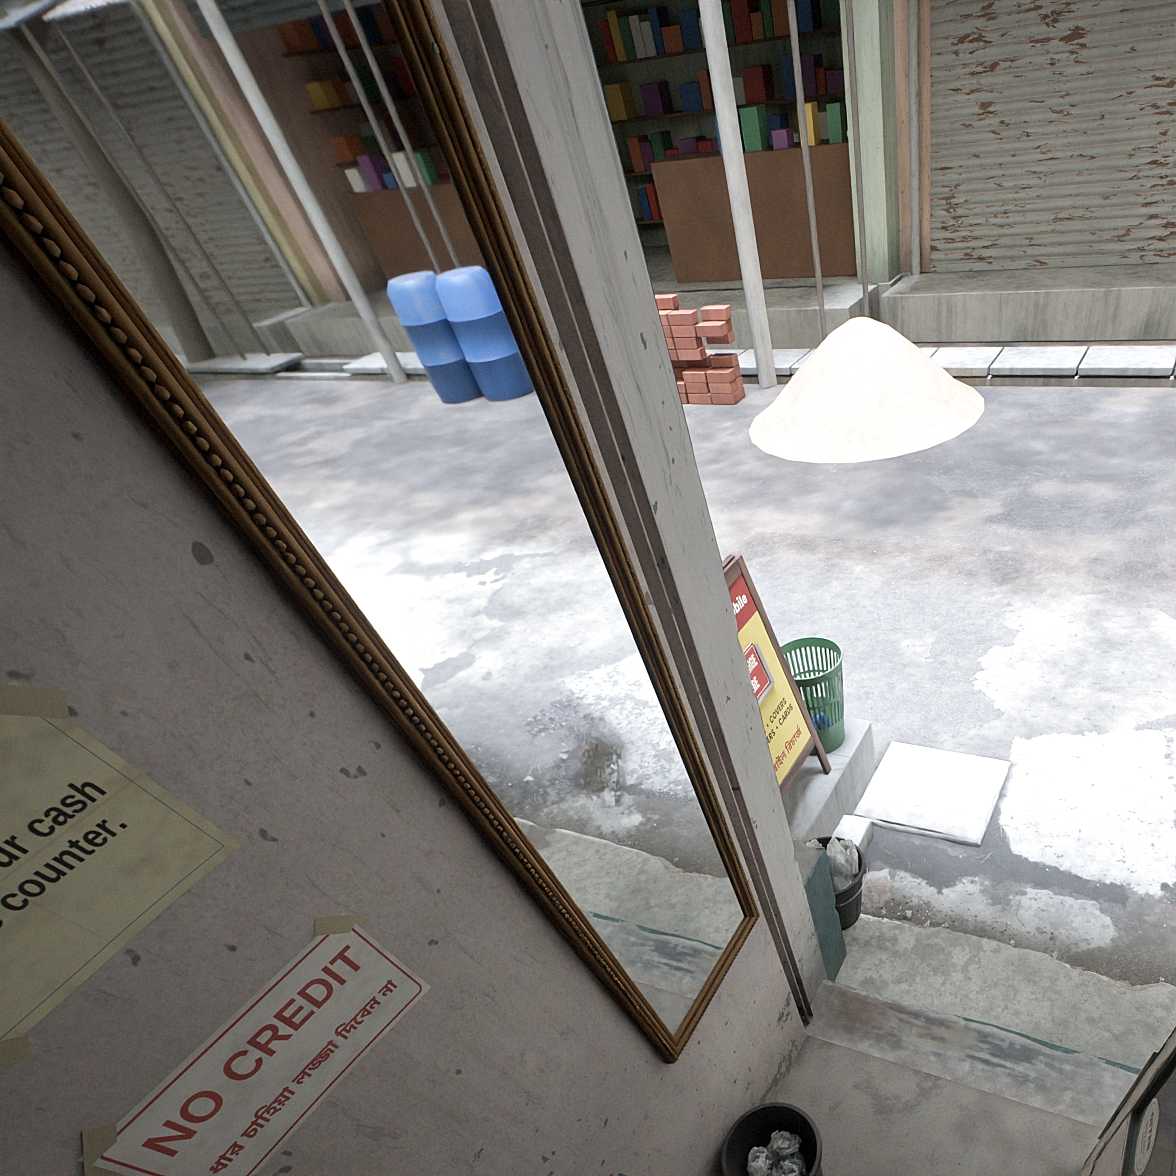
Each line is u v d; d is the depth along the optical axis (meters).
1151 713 2.975
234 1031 0.521
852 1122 1.724
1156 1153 0.967
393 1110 0.675
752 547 4.316
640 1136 1.153
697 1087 1.314
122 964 0.448
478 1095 0.778
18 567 0.365
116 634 0.406
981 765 2.834
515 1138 0.856
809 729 2.369
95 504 0.385
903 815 2.702
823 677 2.302
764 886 1.433
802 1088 1.792
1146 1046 1.921
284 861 0.525
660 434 0.827
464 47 0.521
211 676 0.454
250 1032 0.532
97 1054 0.447
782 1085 1.794
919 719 3.115
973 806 2.696
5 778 0.379
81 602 0.390
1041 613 3.532
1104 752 2.854
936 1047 1.826
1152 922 2.333
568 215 0.641
